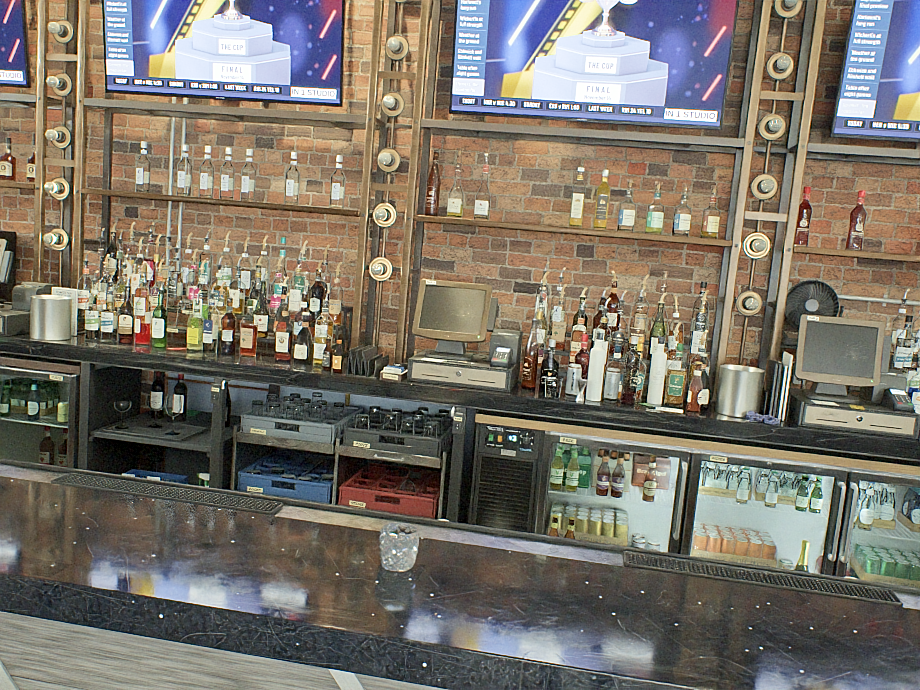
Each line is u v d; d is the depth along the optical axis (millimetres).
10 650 1891
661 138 4096
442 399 3950
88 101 4596
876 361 3777
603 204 4245
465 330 4076
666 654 1487
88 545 1749
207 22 4394
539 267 4595
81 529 1833
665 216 4449
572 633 1537
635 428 3974
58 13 4914
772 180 4067
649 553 2003
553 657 1441
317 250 4805
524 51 4139
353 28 4623
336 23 4274
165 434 4367
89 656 1857
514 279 4627
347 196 4738
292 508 2127
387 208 4413
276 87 4408
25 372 4410
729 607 1713
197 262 4941
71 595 1568
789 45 4248
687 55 4007
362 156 4696
